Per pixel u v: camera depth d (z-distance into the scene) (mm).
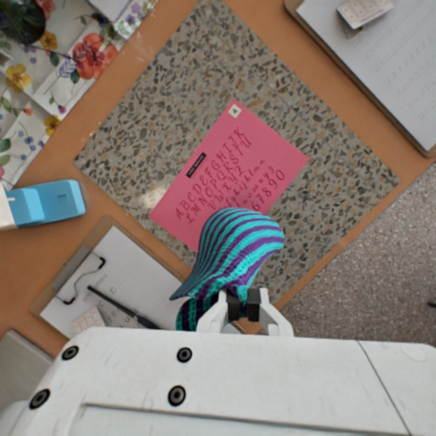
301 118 363
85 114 374
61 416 93
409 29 338
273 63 354
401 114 354
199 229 392
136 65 361
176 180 382
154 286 404
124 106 369
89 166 384
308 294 1196
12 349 422
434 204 1114
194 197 385
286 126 366
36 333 430
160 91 364
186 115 368
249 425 88
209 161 376
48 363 424
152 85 363
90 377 106
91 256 400
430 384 94
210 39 352
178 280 401
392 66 345
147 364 110
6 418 410
